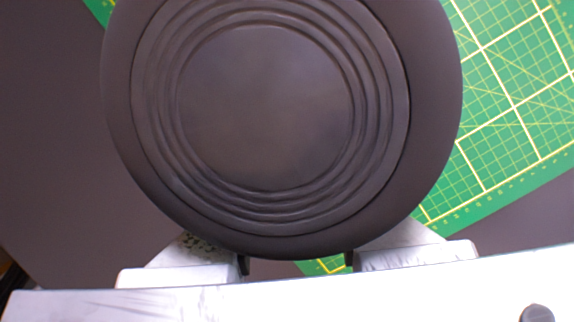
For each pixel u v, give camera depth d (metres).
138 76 0.081
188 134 0.085
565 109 0.302
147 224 0.410
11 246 0.461
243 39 0.075
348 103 0.077
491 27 0.289
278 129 0.081
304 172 0.084
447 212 0.353
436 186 0.345
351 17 0.071
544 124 0.310
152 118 0.084
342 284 0.076
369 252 0.100
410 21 0.071
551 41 0.285
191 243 0.111
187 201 0.091
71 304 0.076
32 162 0.404
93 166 0.393
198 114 0.083
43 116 0.380
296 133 0.081
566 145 0.313
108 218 0.415
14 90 0.374
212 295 0.076
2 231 0.453
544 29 0.282
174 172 0.089
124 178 0.393
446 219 0.356
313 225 0.089
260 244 0.093
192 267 0.101
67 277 0.462
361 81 0.076
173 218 0.096
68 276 0.461
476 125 0.320
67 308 0.076
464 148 0.329
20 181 0.417
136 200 0.400
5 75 0.369
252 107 0.080
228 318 0.073
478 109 0.315
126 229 0.417
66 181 0.406
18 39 0.352
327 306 0.073
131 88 0.083
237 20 0.074
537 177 0.328
